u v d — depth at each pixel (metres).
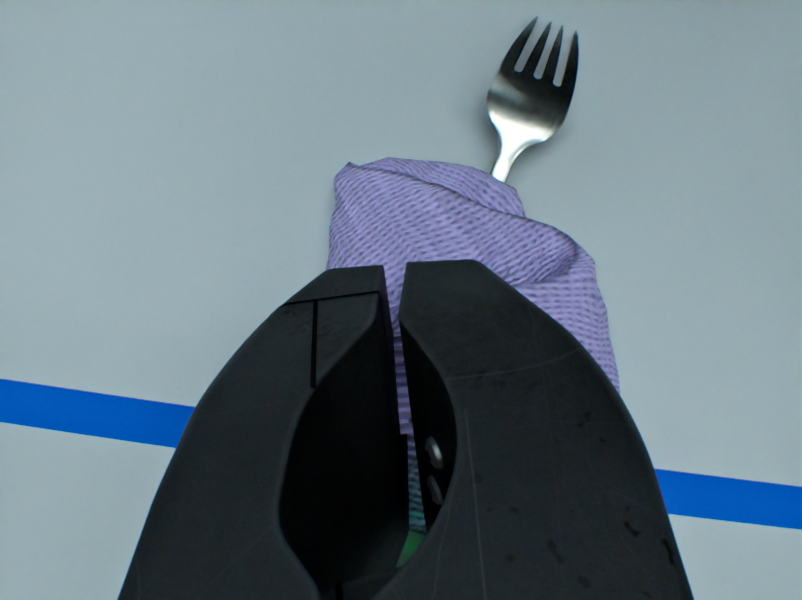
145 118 0.225
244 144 0.224
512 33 0.239
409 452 0.176
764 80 0.238
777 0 0.248
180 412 0.199
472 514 0.073
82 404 0.199
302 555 0.086
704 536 0.195
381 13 0.239
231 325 0.207
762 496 0.199
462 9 0.241
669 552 0.067
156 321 0.206
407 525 0.153
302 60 0.233
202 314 0.208
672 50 0.240
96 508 0.191
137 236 0.214
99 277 0.210
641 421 0.204
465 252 0.182
